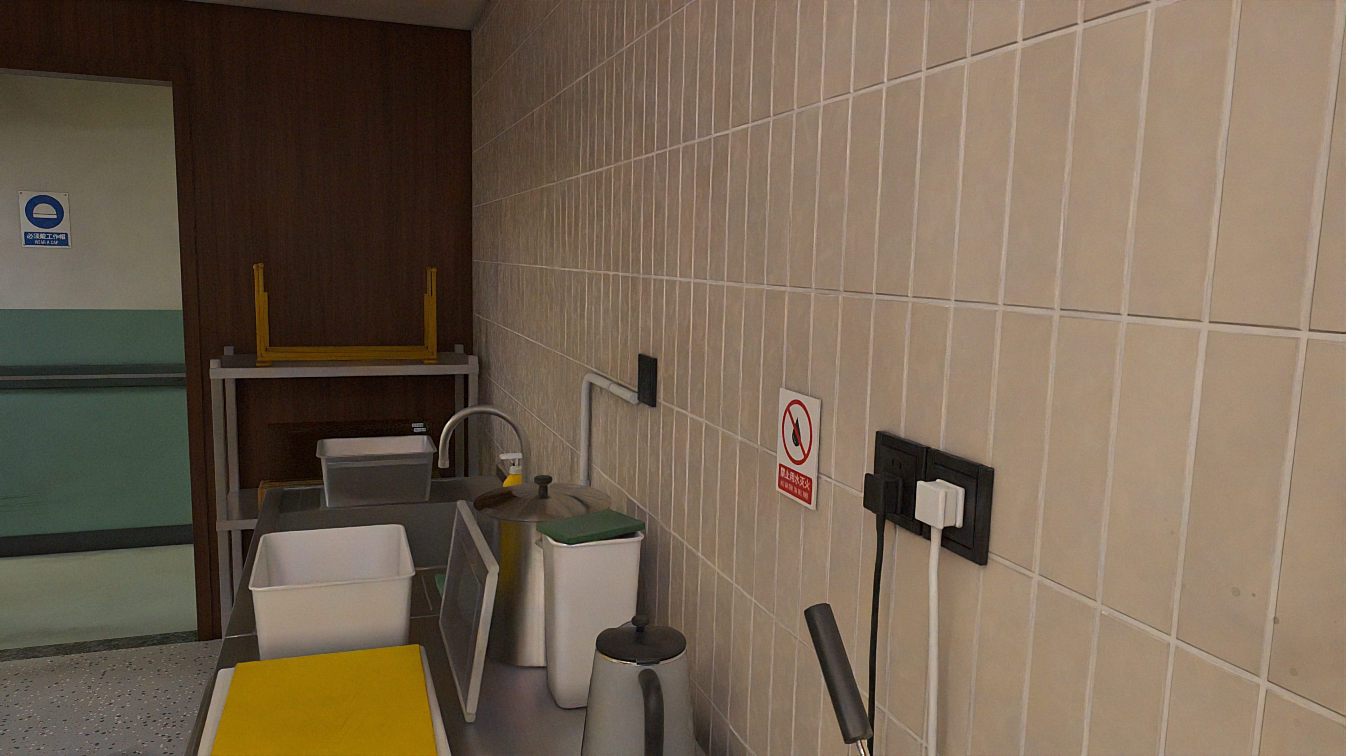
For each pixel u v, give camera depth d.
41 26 3.182
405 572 1.777
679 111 1.490
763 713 1.242
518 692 1.530
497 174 3.154
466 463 3.883
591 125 1.997
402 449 2.868
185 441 4.735
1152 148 0.632
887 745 0.959
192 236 3.417
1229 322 0.581
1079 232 0.696
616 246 1.841
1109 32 0.665
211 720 1.357
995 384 0.791
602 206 1.930
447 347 3.792
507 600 1.612
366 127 3.575
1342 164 0.513
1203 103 0.594
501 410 2.205
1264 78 0.555
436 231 3.715
